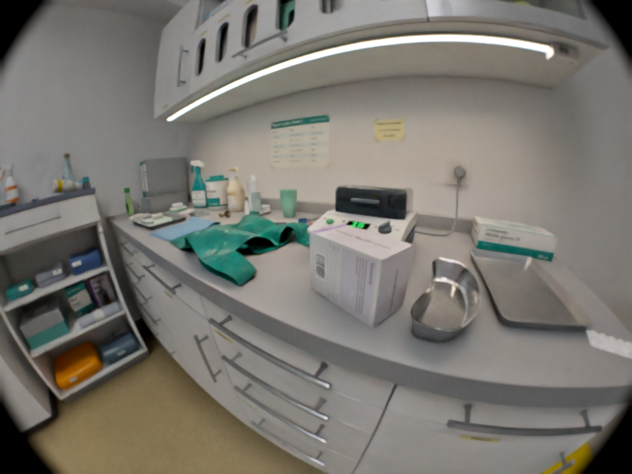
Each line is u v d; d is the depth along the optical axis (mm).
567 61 169
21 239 369
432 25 283
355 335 234
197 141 1203
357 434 303
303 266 416
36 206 435
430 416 212
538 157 431
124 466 336
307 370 307
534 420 128
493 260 403
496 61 335
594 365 89
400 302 274
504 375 141
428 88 555
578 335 141
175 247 506
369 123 689
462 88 500
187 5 560
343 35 373
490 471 169
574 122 320
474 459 185
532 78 332
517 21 172
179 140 1320
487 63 360
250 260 441
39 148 500
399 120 635
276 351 334
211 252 402
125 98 897
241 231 479
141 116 1036
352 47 413
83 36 469
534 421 128
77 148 717
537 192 459
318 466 481
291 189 845
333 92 717
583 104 277
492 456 166
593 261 362
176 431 609
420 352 198
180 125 1277
